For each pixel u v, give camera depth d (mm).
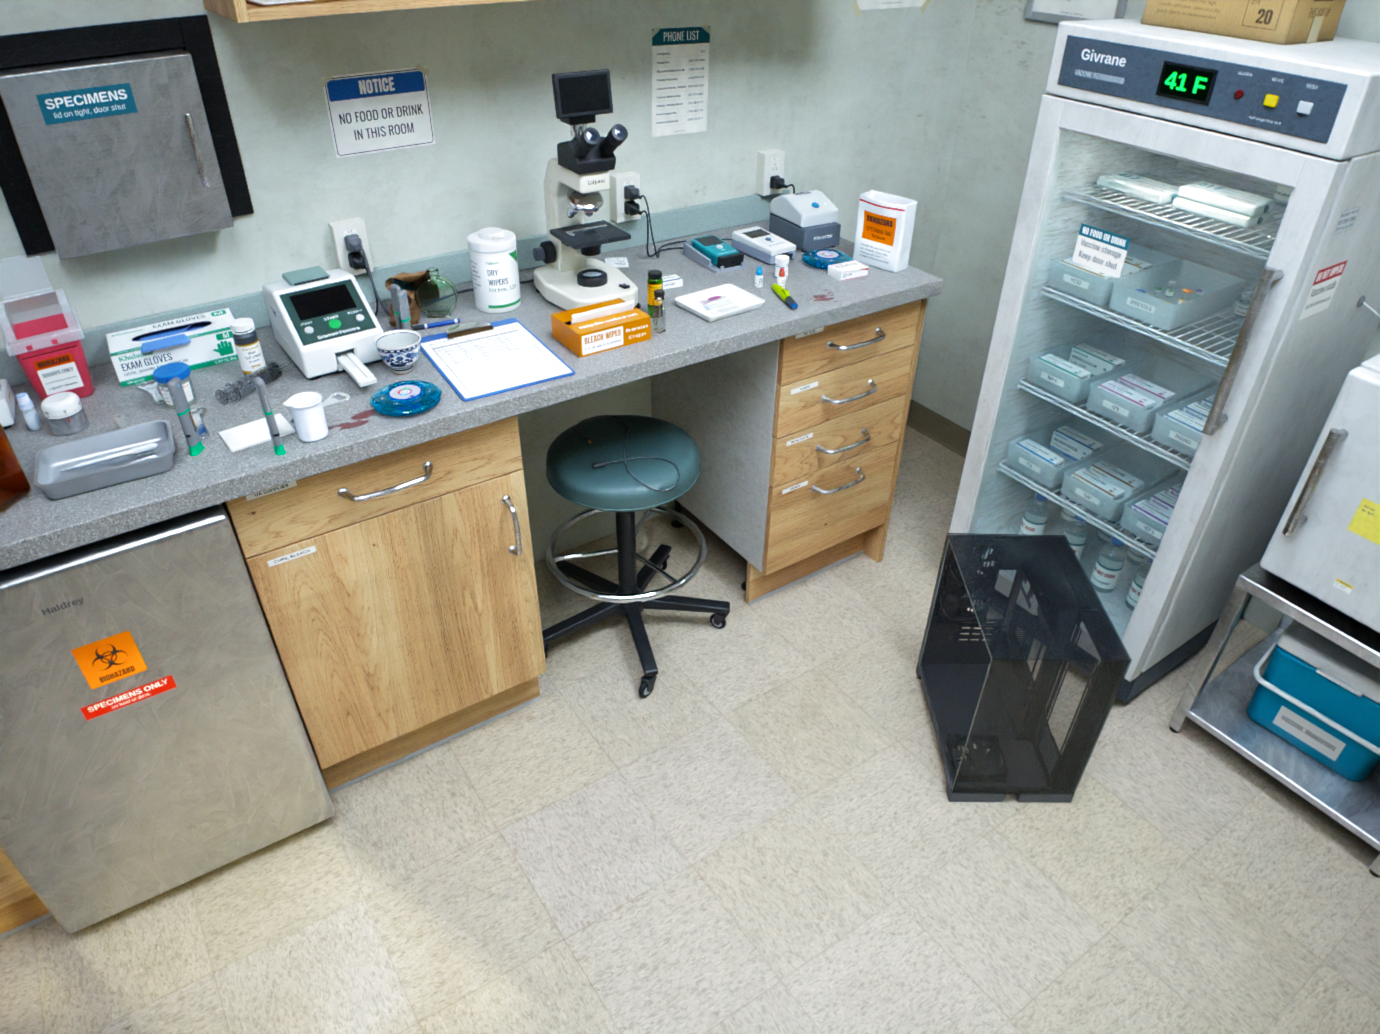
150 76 1499
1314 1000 1620
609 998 1638
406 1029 1582
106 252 1670
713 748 2131
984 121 2710
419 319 1933
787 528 2377
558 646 2411
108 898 1668
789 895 1817
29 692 1385
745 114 2340
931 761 2103
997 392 2208
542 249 2001
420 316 1946
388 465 1609
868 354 2213
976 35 2629
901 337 2253
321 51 1711
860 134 2596
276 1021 1585
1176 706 2246
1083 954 1708
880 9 2412
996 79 2625
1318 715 1918
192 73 1533
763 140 2414
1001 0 2520
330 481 1558
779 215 2345
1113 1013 1612
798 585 2632
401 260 2017
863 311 2065
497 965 1686
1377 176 1546
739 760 2102
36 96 1418
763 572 2433
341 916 1760
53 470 1423
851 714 2223
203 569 1459
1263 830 1937
